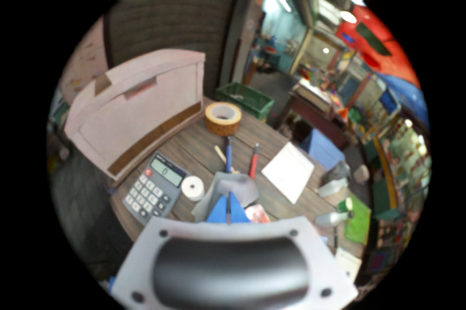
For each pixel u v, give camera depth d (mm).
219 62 927
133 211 169
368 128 3826
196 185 213
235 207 109
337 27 1048
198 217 201
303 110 945
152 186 211
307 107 902
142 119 234
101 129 131
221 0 345
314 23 1528
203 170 287
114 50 181
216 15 461
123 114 173
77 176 482
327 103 751
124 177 238
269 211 261
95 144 126
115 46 169
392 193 779
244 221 89
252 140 378
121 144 203
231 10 467
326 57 3668
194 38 533
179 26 375
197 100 389
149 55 237
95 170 692
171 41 428
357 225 239
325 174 345
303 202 289
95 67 113
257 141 380
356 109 3936
